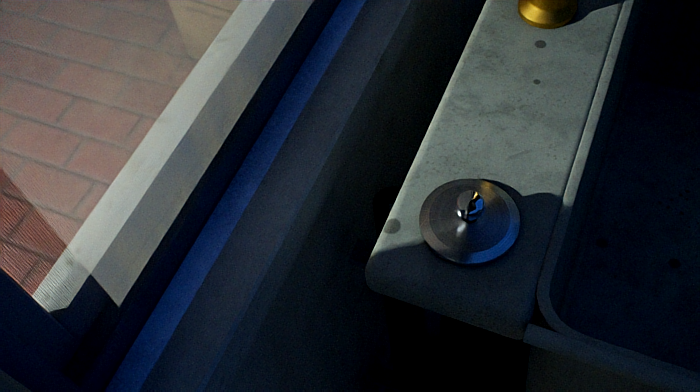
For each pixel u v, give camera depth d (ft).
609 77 1.738
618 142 2.866
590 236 2.640
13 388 1.047
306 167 1.823
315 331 2.466
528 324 1.403
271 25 1.791
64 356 1.485
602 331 2.430
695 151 2.800
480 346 4.329
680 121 2.890
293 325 2.186
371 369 3.527
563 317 2.470
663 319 2.429
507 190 1.586
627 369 1.332
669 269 2.531
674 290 2.484
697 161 2.773
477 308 1.442
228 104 1.698
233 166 1.812
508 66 1.796
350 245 2.586
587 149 1.625
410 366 4.309
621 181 2.760
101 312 1.447
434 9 2.731
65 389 1.405
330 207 2.229
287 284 2.063
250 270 1.669
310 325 2.405
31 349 1.293
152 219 1.528
